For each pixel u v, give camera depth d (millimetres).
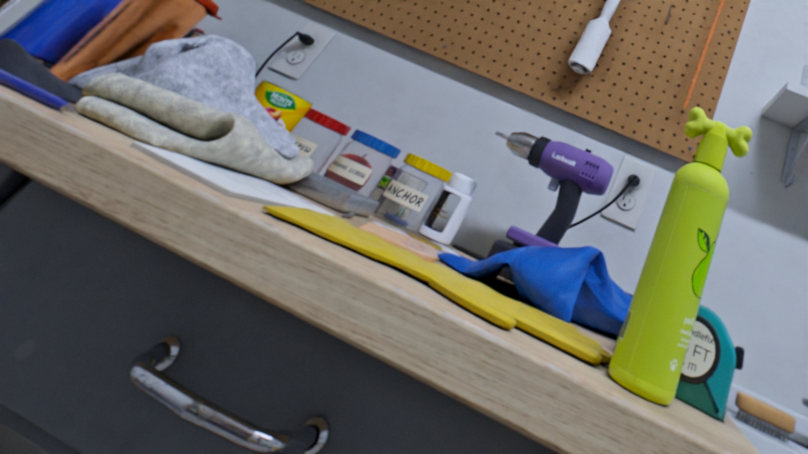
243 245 326
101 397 323
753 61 1055
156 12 606
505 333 332
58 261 359
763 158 948
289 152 559
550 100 953
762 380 767
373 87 964
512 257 502
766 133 974
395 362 300
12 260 358
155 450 312
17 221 371
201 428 319
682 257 368
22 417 325
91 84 439
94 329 341
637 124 941
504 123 946
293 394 331
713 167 419
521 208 870
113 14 592
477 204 868
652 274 367
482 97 970
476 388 296
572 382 301
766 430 686
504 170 901
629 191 893
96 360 332
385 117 935
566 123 955
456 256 546
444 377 298
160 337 341
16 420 324
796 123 952
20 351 332
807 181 931
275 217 366
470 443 324
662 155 937
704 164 419
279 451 294
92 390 324
